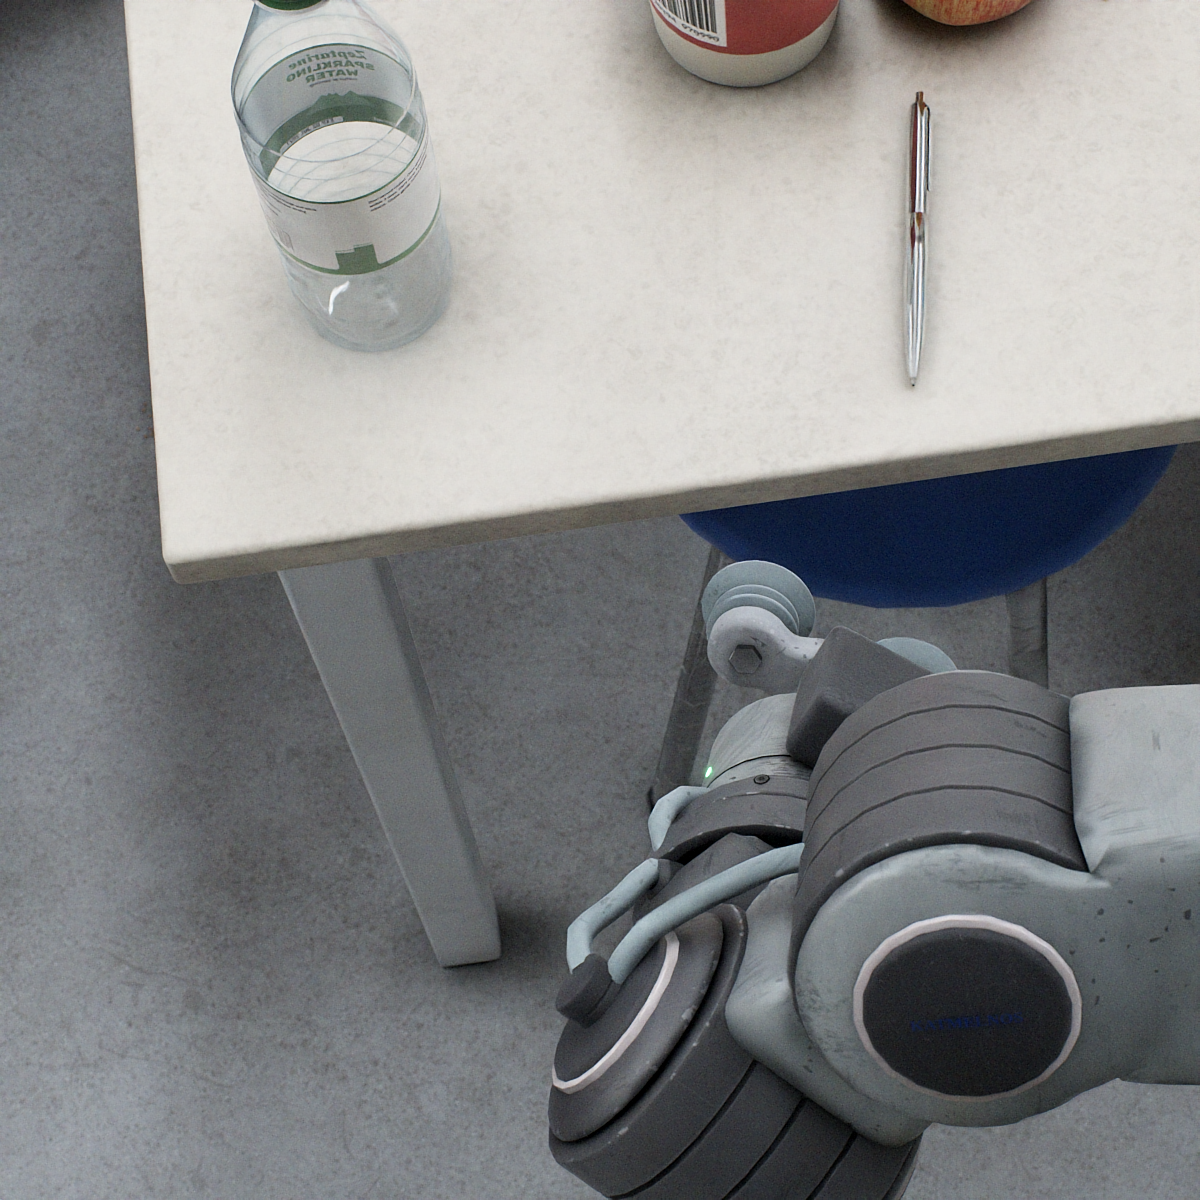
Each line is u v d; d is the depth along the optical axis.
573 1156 0.559
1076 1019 0.506
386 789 1.297
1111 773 0.514
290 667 1.708
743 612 0.714
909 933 0.502
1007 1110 0.522
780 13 0.961
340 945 1.632
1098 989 0.504
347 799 1.670
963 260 0.980
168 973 1.630
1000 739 0.531
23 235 1.851
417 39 1.033
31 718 1.704
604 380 0.968
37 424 1.790
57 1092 1.604
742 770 0.649
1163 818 0.497
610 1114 0.549
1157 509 1.720
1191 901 0.496
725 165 1.002
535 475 0.954
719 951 0.559
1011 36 1.018
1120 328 0.965
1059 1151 1.557
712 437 0.956
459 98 1.020
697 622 1.434
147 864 1.660
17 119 1.891
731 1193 0.550
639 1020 0.553
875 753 0.539
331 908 1.641
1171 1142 1.556
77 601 1.735
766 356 0.968
